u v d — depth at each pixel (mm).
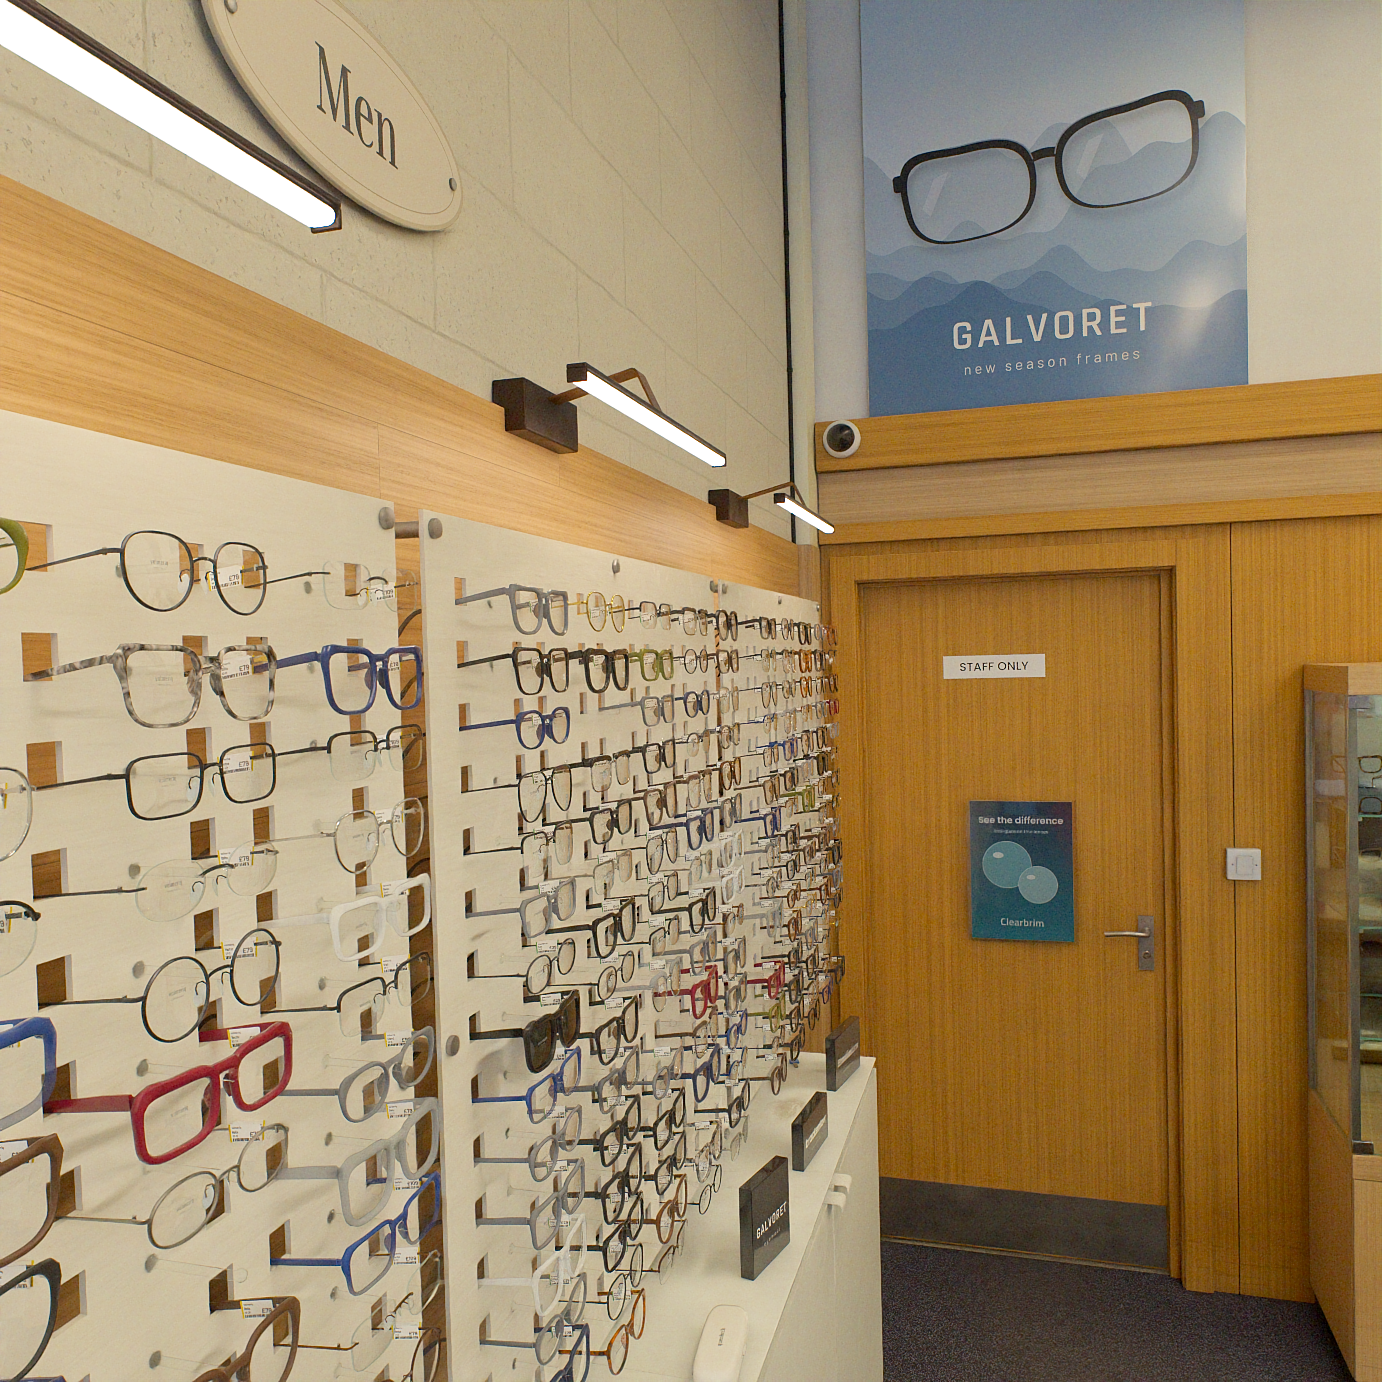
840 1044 2387
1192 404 3116
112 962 669
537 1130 1238
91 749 657
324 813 873
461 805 1084
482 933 1121
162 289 882
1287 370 3107
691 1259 1716
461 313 1391
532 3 1612
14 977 605
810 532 3342
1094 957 3362
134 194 879
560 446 1574
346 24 1134
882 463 3363
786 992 2504
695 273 2398
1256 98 3104
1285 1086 3159
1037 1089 3423
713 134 2560
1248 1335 3020
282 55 1034
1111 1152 3369
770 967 2216
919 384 3357
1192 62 3115
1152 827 3303
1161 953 3309
